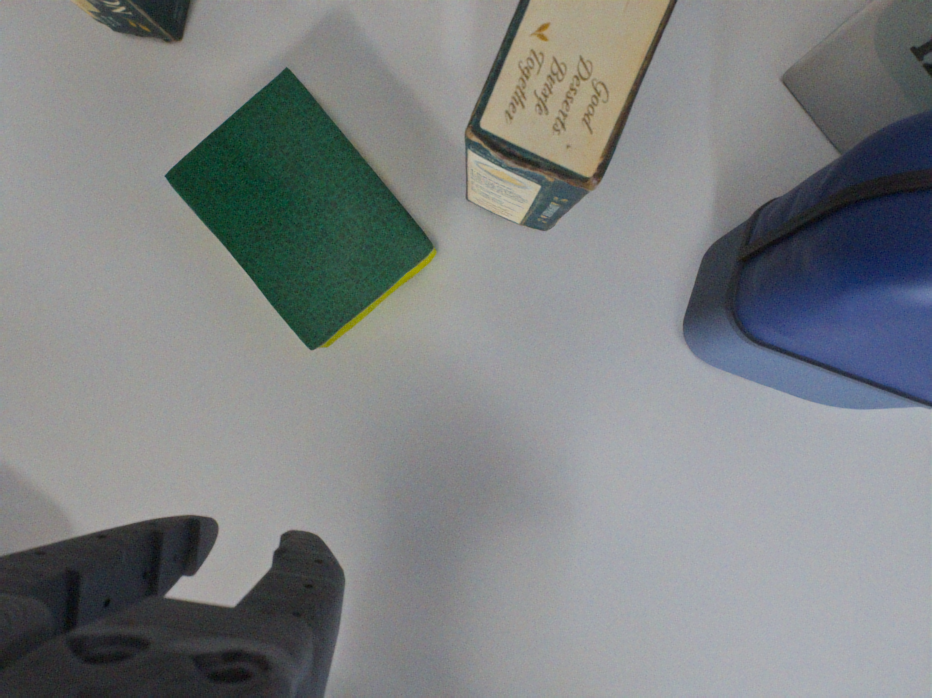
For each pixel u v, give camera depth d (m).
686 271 0.225
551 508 0.233
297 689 0.058
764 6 0.217
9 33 0.221
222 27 0.220
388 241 0.202
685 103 0.220
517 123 0.137
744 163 0.221
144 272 0.228
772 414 0.229
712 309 0.181
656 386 0.229
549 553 0.234
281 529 0.235
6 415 0.233
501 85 0.135
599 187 0.223
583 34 0.134
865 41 0.175
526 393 0.229
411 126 0.222
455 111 0.221
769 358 0.178
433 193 0.224
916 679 0.237
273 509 0.235
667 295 0.226
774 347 0.167
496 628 0.237
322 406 0.231
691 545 0.233
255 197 0.202
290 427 0.232
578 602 0.236
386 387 0.230
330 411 0.231
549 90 0.136
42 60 0.222
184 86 0.222
